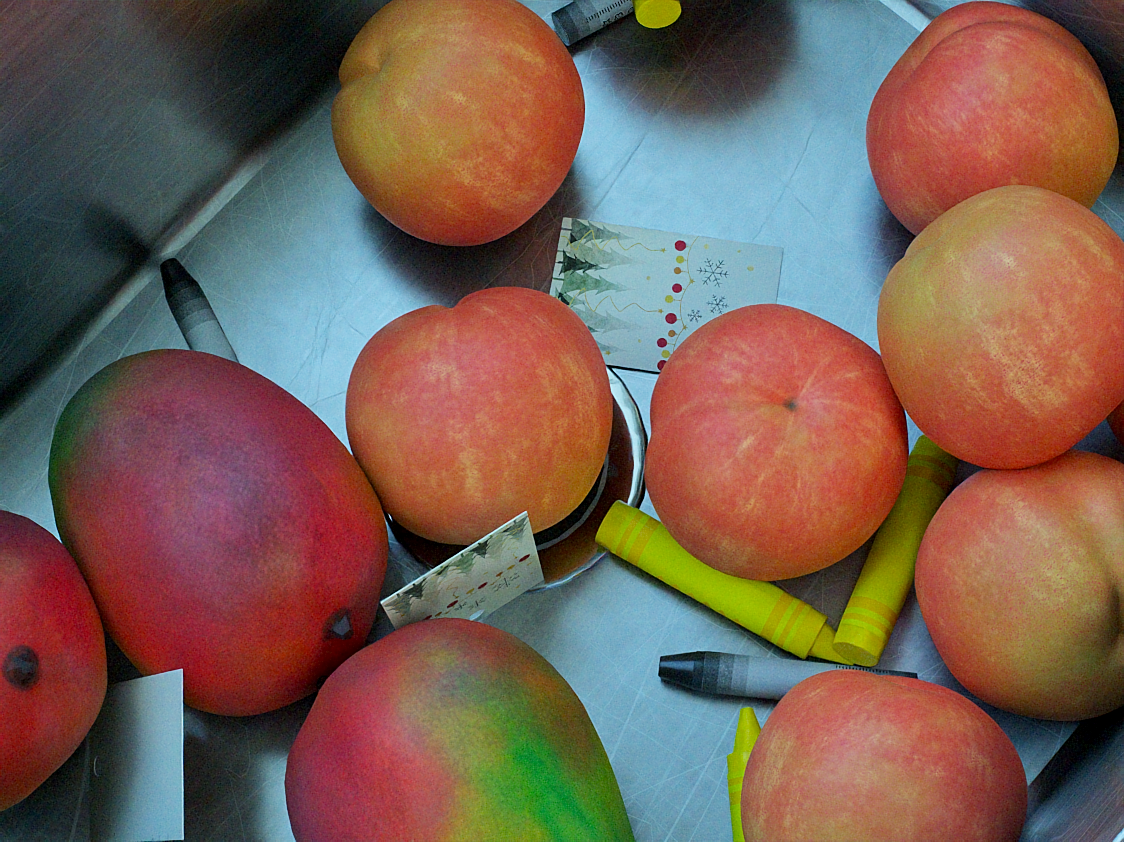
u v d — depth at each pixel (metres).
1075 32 0.706
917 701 0.620
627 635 0.704
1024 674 0.632
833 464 0.643
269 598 0.629
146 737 0.657
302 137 0.763
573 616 0.707
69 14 0.624
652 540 0.697
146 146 0.704
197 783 0.695
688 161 0.754
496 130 0.680
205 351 0.727
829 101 0.759
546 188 0.701
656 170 0.753
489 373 0.647
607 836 0.611
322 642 0.647
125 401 0.651
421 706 0.609
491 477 0.648
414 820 0.603
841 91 0.759
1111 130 0.684
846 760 0.608
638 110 0.760
